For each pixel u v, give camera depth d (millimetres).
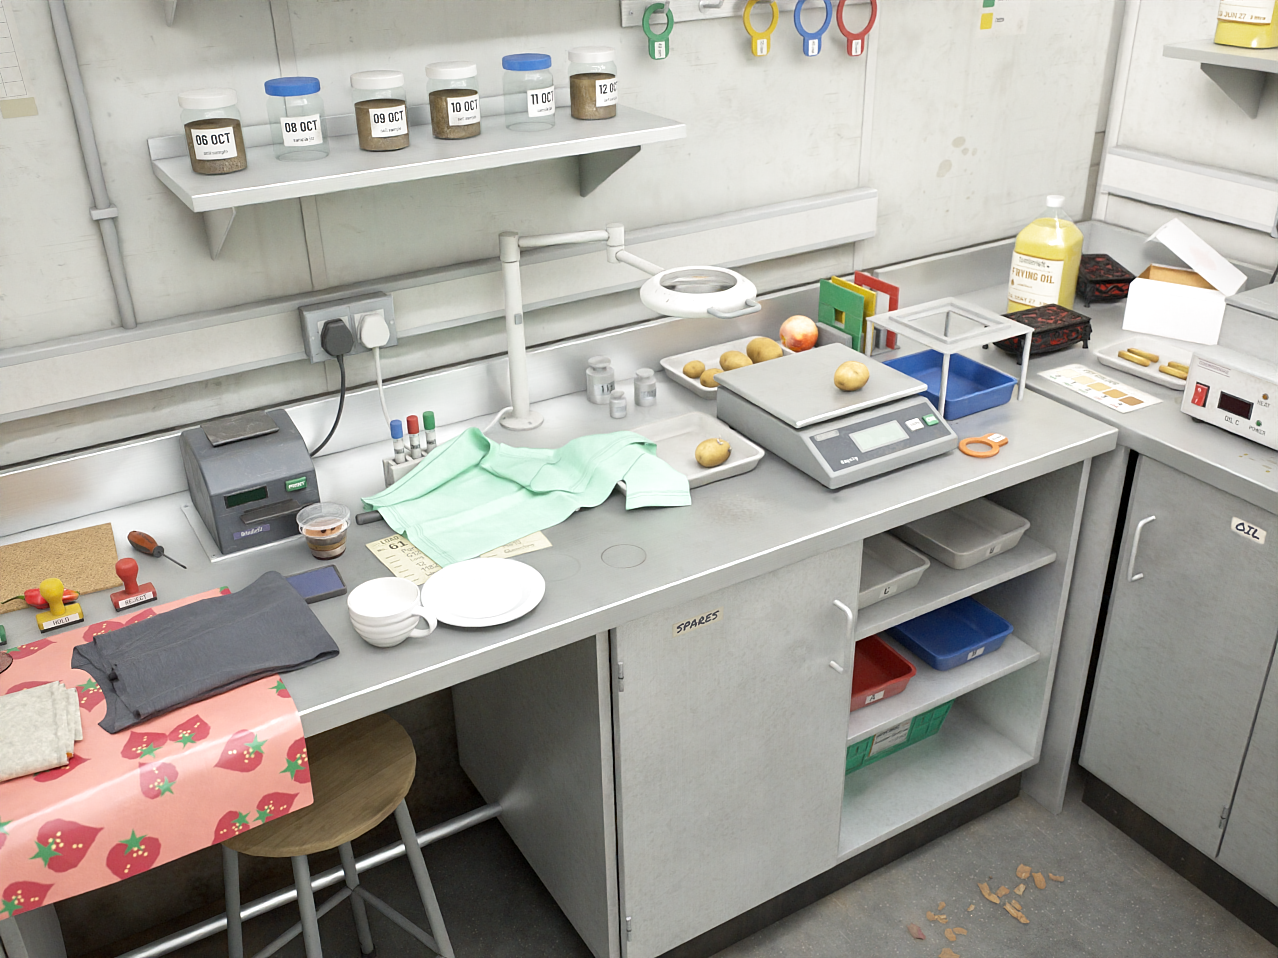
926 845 2454
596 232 2033
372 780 1749
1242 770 2111
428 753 2490
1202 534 2057
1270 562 1958
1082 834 2473
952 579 2193
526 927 2287
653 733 1820
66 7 1637
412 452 1934
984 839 2465
